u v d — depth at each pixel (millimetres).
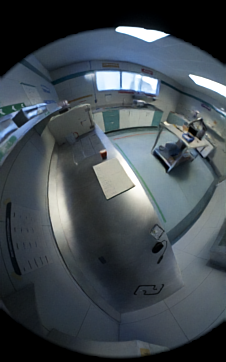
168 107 1828
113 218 452
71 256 337
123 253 375
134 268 333
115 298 218
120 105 1653
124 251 380
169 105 1704
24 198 198
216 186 1398
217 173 1625
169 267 309
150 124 2283
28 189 238
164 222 1246
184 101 1111
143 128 2408
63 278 170
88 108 490
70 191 516
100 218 452
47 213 348
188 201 1362
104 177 536
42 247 193
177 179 1558
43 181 393
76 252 368
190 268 330
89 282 280
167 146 1588
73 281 203
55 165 597
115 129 2158
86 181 541
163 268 313
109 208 473
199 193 1420
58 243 307
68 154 668
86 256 362
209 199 1284
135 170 1632
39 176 355
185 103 1163
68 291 121
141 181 1538
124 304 182
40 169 374
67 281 173
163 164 1706
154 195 1432
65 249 331
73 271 257
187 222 1204
